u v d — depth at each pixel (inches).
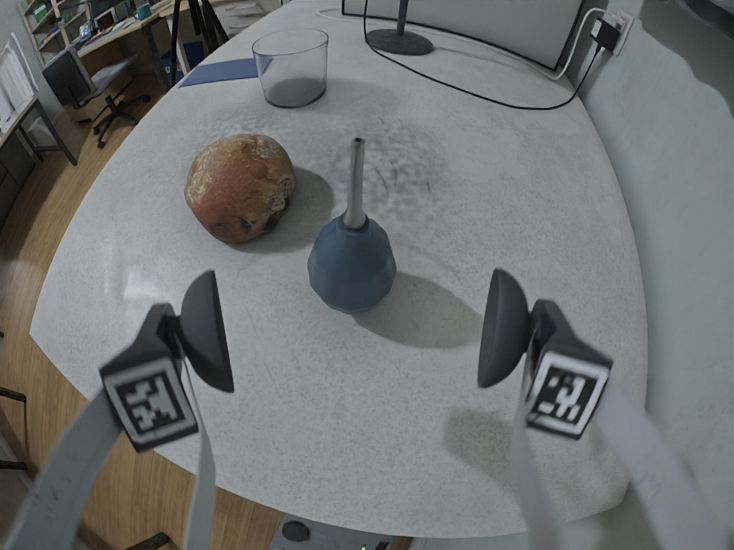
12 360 27.89
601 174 12.49
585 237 10.45
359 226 5.52
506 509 6.16
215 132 11.96
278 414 7.42
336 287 6.49
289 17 19.27
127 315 8.22
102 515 20.38
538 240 10.19
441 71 15.10
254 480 6.51
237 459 6.74
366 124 12.29
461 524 6.04
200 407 7.28
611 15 8.39
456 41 17.95
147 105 60.82
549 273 9.61
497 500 6.34
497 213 10.58
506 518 6.00
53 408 27.27
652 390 7.53
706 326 4.98
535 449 7.01
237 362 7.96
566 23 13.17
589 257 10.04
